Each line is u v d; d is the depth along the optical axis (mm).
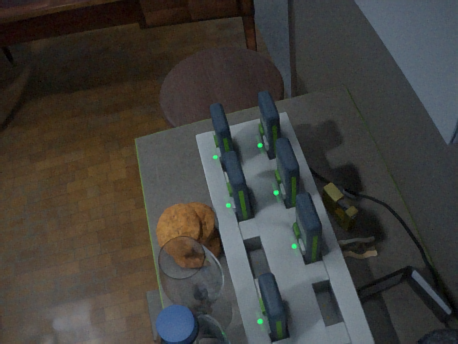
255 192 798
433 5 427
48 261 1873
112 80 2395
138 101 2289
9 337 1708
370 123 910
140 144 975
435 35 442
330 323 707
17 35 1637
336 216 813
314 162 899
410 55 511
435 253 744
